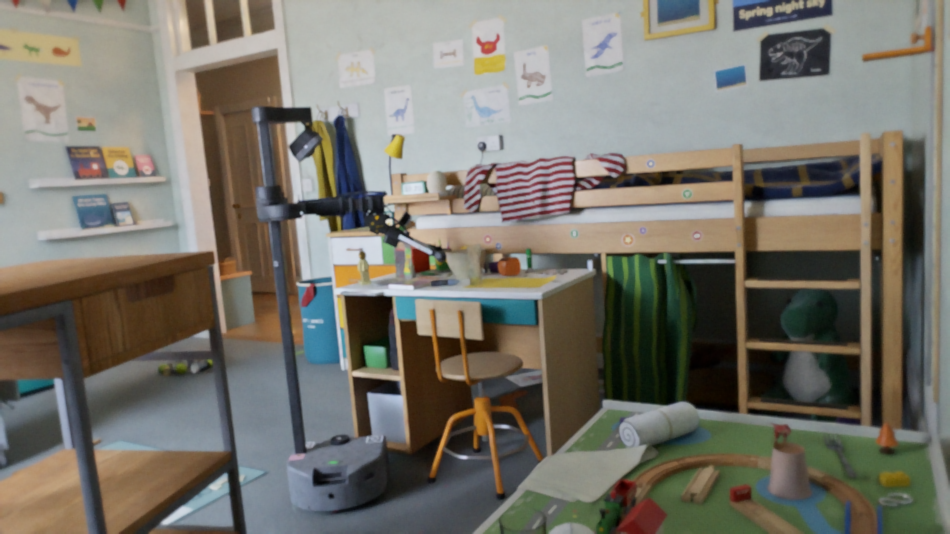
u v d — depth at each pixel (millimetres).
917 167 2604
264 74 7230
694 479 1417
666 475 1459
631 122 3569
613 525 1231
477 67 3966
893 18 2939
